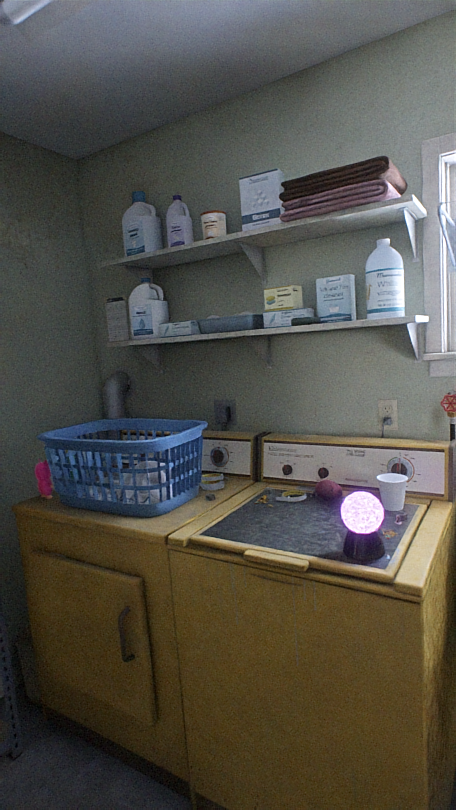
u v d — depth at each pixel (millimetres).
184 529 1358
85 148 2228
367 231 1669
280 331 1629
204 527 1375
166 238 2130
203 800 1410
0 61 1535
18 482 2079
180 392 2217
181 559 1298
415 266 1603
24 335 2103
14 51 1490
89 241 2383
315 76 1685
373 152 1620
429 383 1634
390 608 1001
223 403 2093
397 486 1352
